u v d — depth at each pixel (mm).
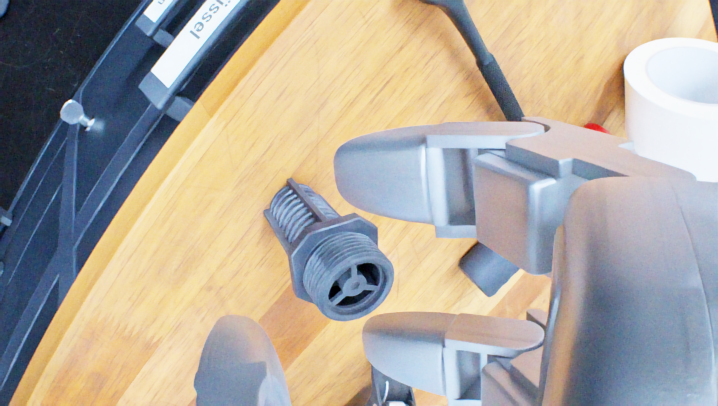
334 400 345
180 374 270
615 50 308
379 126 252
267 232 252
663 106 263
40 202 560
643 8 302
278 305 278
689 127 254
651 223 57
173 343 258
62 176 524
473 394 146
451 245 320
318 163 247
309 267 197
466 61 257
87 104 613
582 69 301
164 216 222
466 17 224
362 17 219
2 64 797
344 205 266
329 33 216
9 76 816
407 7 227
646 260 51
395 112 252
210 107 218
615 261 53
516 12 256
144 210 217
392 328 153
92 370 241
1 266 576
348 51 225
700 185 62
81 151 505
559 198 93
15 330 415
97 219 358
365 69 233
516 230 99
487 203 107
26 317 400
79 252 357
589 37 290
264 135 226
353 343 323
